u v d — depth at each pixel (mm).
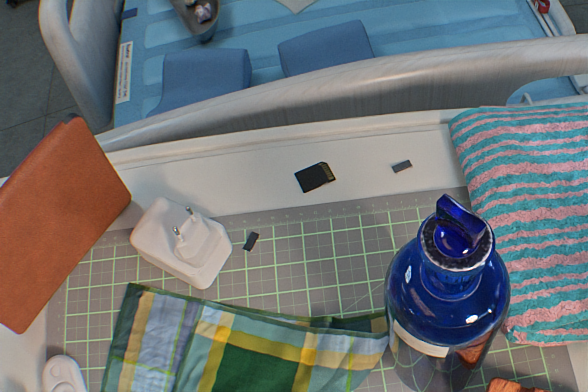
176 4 1052
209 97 912
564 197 522
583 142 556
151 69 970
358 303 484
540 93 1041
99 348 429
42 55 1727
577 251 497
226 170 533
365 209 528
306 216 517
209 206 512
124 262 471
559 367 477
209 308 461
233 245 494
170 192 514
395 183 547
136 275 467
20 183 360
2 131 1552
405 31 1081
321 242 507
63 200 414
